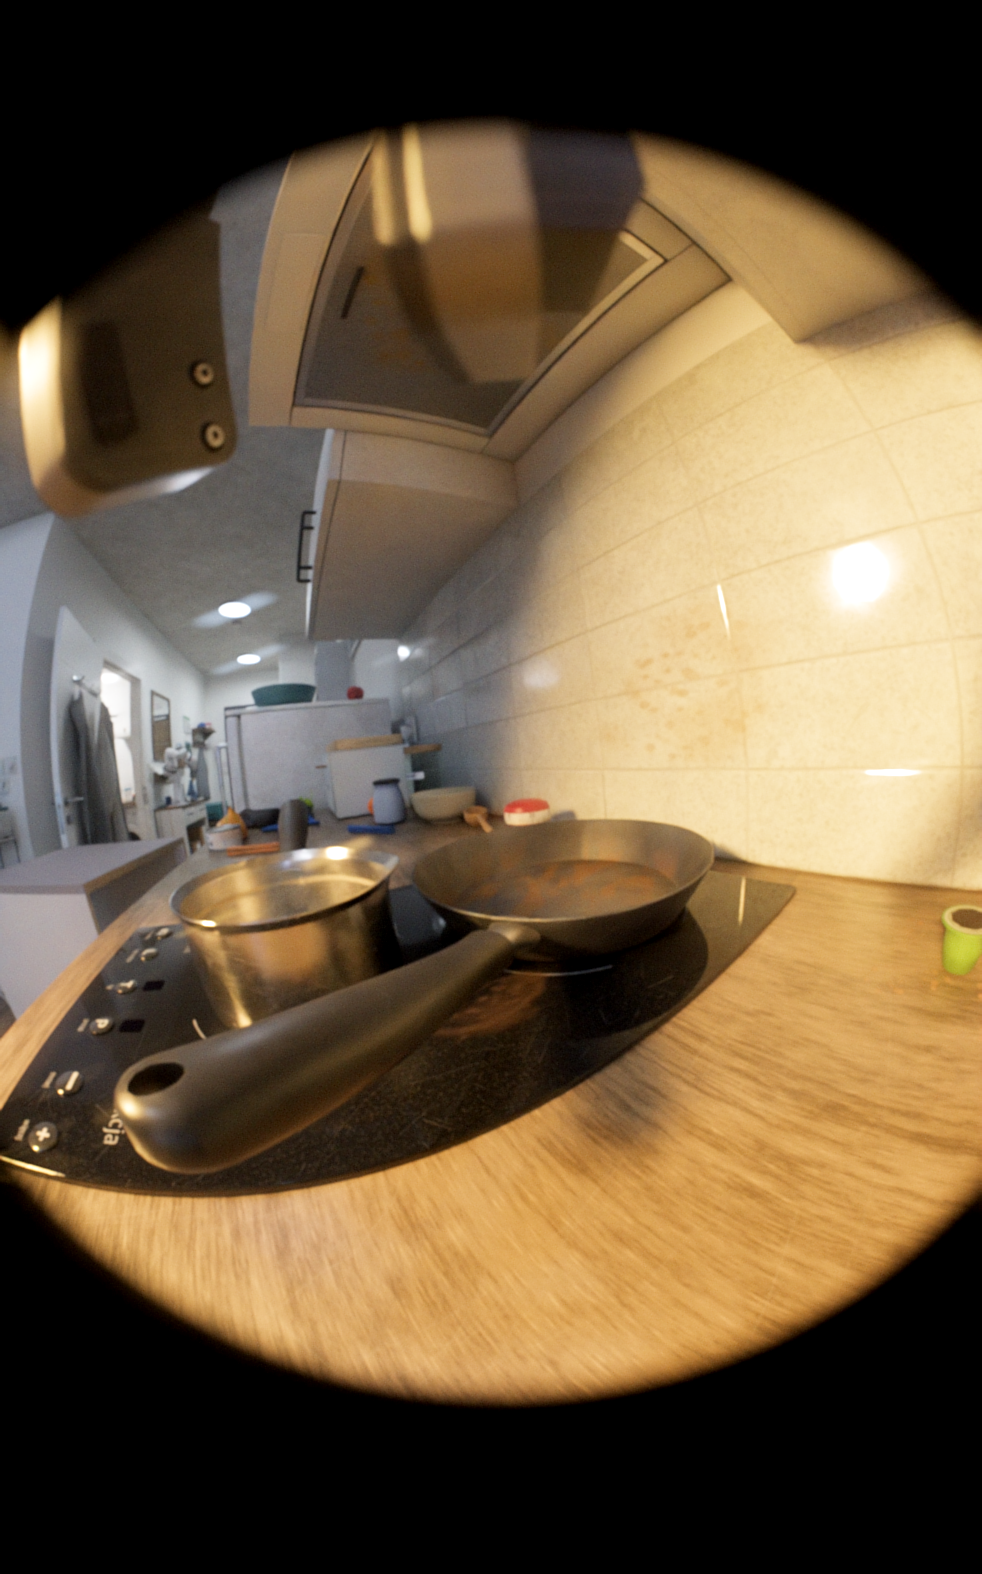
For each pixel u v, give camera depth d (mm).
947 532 108
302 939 140
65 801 1021
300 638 4059
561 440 452
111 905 834
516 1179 72
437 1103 105
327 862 254
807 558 222
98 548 1261
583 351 301
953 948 81
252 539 1970
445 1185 70
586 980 184
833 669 224
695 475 290
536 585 556
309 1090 51
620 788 459
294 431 1184
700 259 117
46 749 1037
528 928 185
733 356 192
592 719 490
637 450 341
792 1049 98
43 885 382
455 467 507
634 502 367
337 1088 57
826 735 238
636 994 163
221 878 203
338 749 891
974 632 112
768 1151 57
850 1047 82
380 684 1598
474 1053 135
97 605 1493
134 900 882
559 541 494
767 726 286
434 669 974
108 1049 83
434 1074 122
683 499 312
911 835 173
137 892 890
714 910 234
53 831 1039
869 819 207
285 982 133
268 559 2289
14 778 779
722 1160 62
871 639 190
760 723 292
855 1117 51
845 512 178
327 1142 79
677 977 169
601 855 380
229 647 3863
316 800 1135
